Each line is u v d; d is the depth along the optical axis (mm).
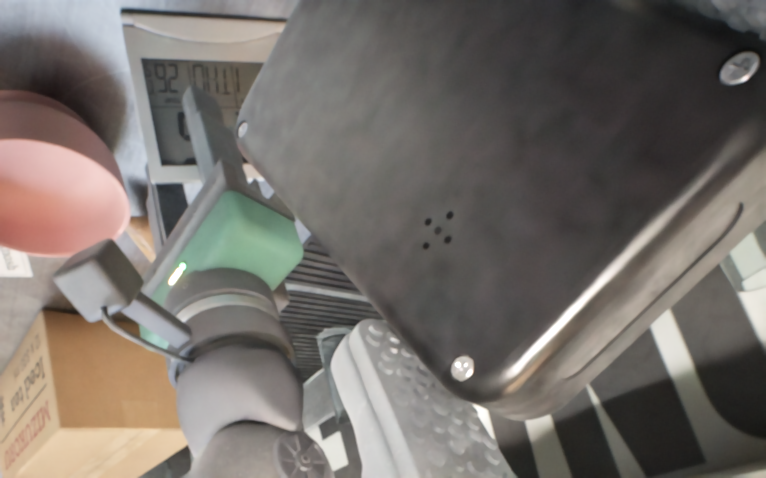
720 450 521
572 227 75
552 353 78
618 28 74
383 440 77
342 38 114
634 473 587
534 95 82
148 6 315
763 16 59
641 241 69
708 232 74
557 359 80
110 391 604
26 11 301
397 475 73
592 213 73
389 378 86
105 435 603
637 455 583
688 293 533
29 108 327
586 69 77
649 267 72
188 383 248
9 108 322
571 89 78
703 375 528
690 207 67
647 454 575
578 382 90
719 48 65
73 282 207
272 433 229
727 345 511
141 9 315
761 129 63
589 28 77
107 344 621
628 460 591
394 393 81
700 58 67
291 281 652
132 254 531
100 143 361
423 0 100
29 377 615
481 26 90
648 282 75
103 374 604
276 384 239
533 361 78
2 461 708
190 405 252
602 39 75
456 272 87
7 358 664
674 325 545
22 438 642
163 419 642
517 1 86
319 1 121
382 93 104
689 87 67
